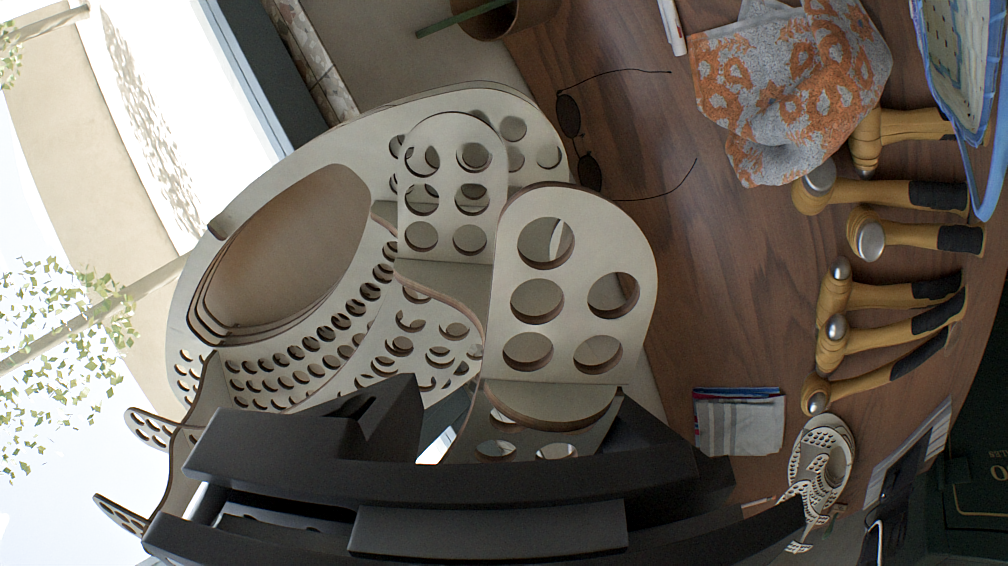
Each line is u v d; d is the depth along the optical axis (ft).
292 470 0.213
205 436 0.246
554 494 0.164
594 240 0.203
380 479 0.198
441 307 0.397
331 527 0.213
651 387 1.732
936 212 0.456
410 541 0.168
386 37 1.389
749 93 1.000
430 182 0.363
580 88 1.484
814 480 0.931
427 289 0.346
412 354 0.422
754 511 1.329
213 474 0.217
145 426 0.604
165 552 0.170
